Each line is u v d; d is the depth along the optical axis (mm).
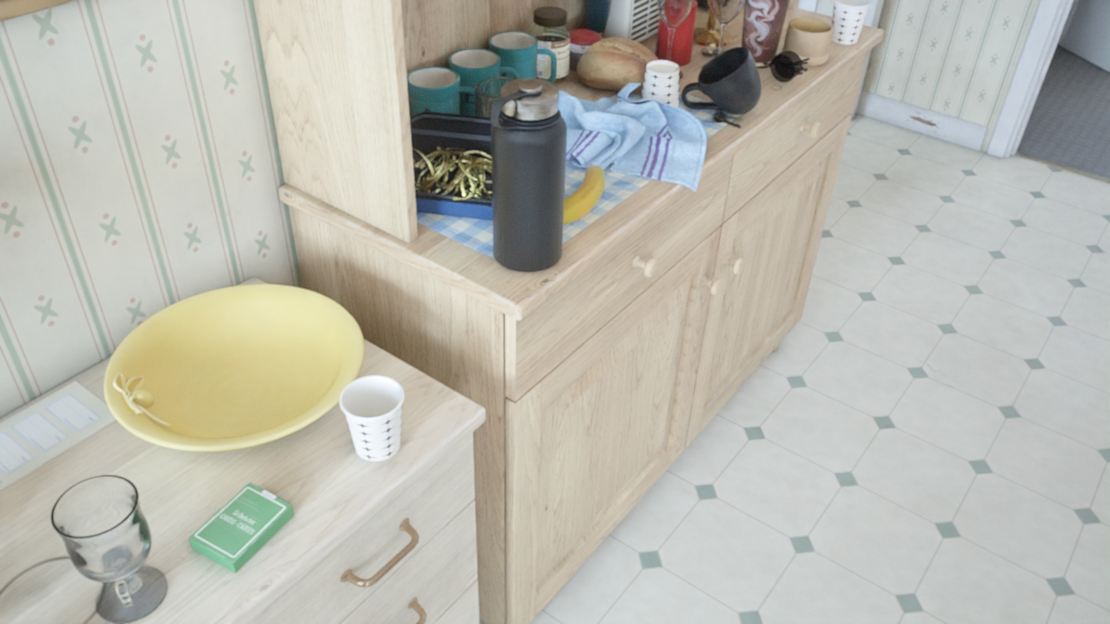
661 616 1785
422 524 1180
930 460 2131
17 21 964
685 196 1459
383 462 1087
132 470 1065
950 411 2262
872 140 3379
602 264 1316
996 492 2060
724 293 1821
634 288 1440
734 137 1504
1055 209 3034
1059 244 2868
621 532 1940
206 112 1195
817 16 1948
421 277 1254
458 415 1152
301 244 1403
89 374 1190
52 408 1137
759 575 1866
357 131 1184
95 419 1124
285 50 1193
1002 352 2446
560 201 1150
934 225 2932
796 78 1695
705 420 2035
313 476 1067
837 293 2630
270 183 1329
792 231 2007
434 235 1251
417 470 1088
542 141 1077
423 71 1447
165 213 1205
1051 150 3361
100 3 1027
